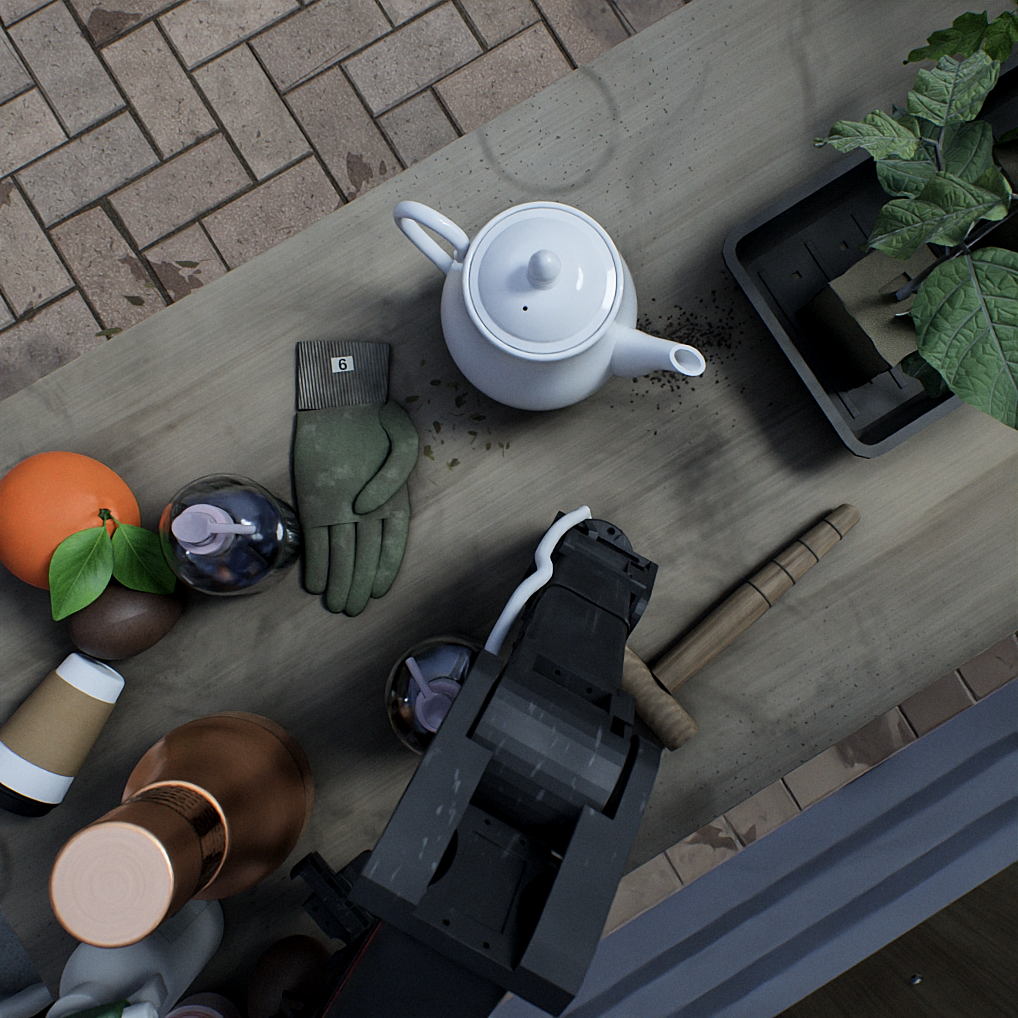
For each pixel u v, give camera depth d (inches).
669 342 26.86
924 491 31.37
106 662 30.68
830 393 31.48
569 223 26.57
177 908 20.30
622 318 27.64
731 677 30.87
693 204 31.96
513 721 15.81
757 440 31.42
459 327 27.83
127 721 30.55
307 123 66.90
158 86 66.95
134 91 66.90
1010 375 24.44
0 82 66.88
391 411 30.95
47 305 65.93
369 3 67.57
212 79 67.06
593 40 67.54
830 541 30.36
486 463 31.27
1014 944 20.26
